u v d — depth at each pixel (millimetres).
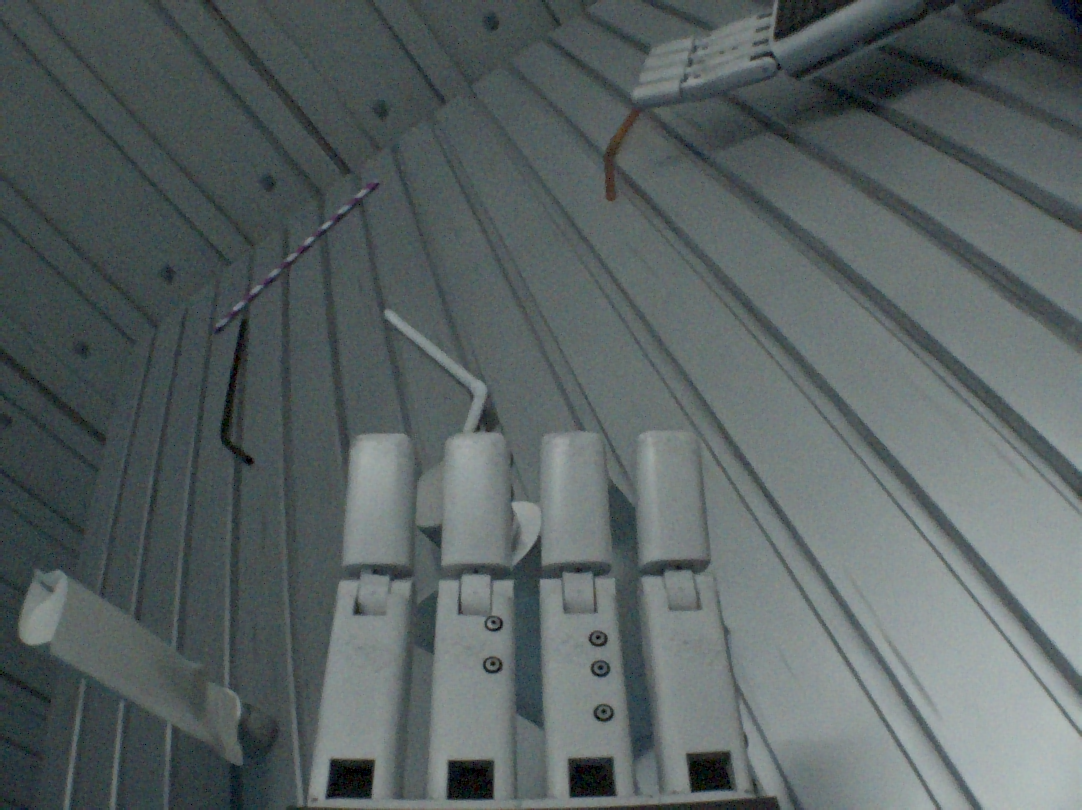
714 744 143
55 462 1003
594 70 678
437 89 892
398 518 173
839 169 442
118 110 801
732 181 486
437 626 162
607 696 150
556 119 677
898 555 278
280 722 381
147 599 515
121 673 304
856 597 277
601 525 174
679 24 651
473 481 177
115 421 747
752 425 349
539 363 452
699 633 160
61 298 895
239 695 423
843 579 283
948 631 252
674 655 157
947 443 294
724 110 524
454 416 462
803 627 280
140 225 881
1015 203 347
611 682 152
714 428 376
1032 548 253
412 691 352
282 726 378
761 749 272
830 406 349
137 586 536
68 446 998
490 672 153
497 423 459
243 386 652
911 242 366
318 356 596
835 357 348
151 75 799
